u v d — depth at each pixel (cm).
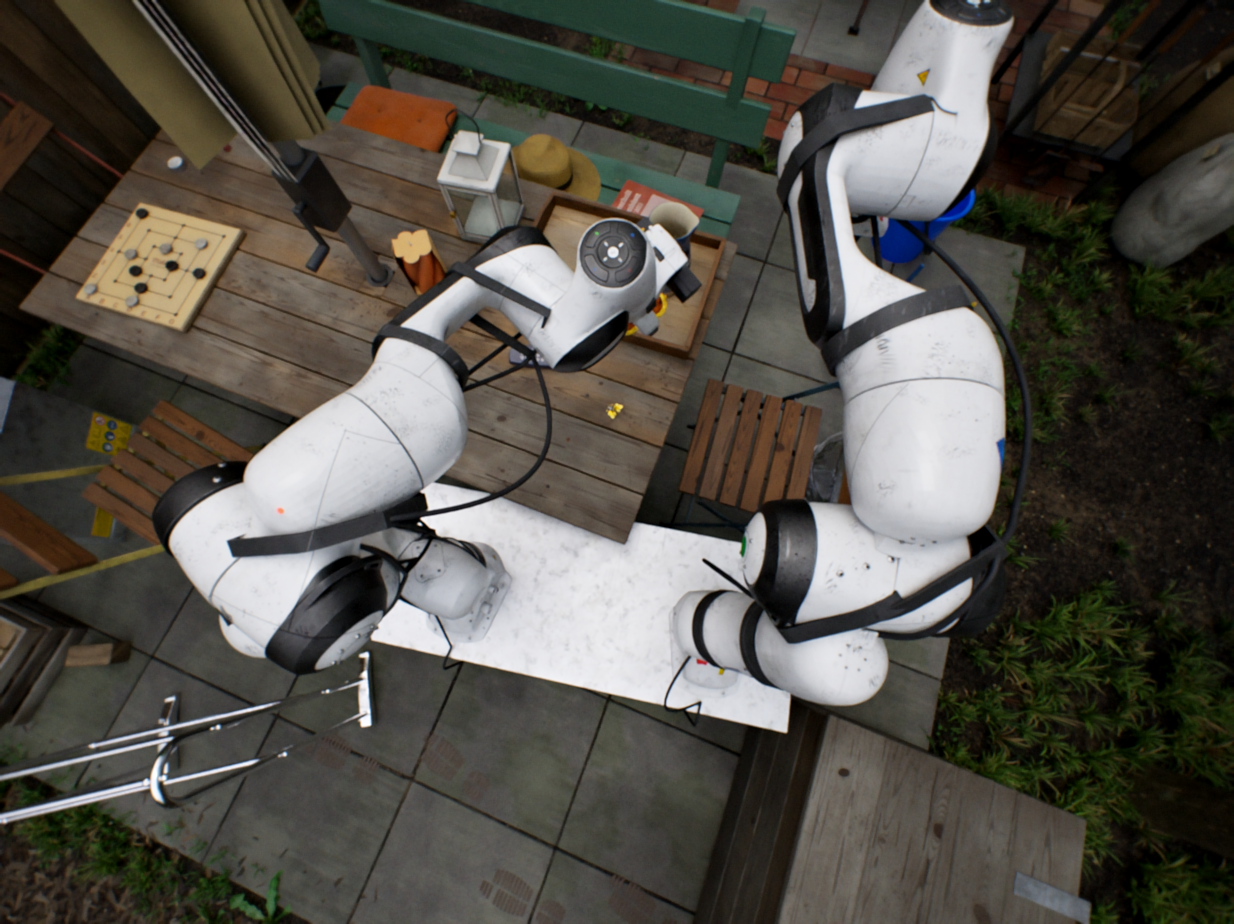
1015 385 184.2
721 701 100.1
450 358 44.4
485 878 145.1
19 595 168.0
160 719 154.5
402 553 71.0
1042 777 147.1
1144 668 157.2
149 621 166.8
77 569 103.9
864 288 37.6
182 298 112.7
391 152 125.2
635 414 104.7
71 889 146.3
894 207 45.2
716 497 129.8
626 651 103.0
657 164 215.2
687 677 96.5
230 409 187.5
